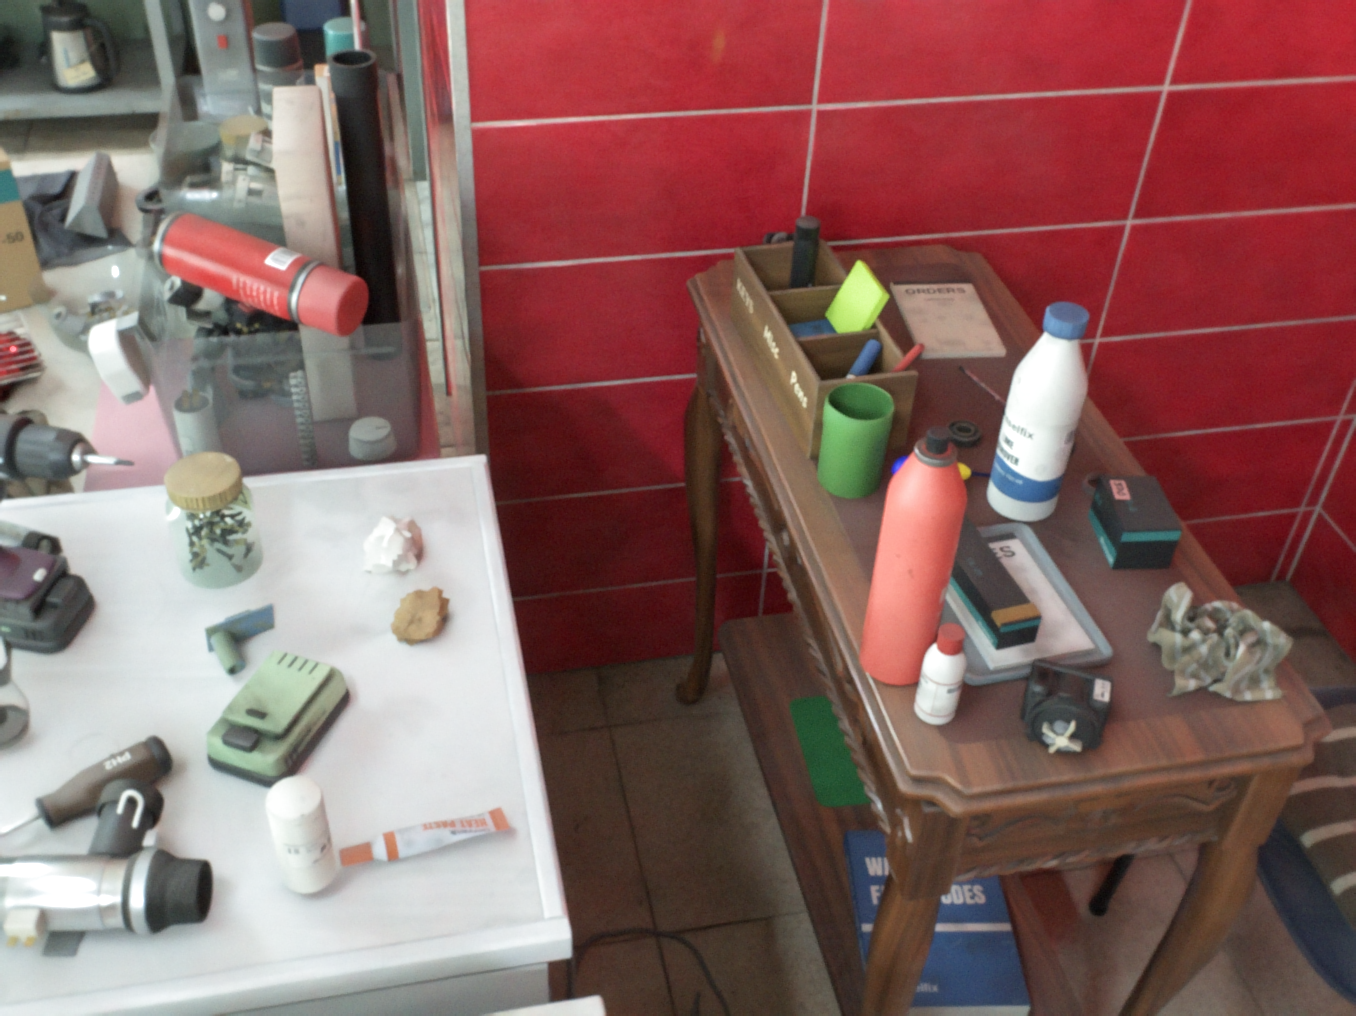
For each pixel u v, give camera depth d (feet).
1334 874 4.972
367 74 4.863
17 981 3.290
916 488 3.798
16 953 3.346
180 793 3.726
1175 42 6.215
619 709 7.725
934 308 5.866
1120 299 7.066
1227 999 6.492
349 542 4.521
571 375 6.671
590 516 7.250
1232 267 7.084
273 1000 3.351
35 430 3.706
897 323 5.814
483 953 3.407
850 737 4.759
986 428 5.267
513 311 6.384
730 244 6.396
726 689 7.871
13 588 4.008
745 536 7.563
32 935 3.253
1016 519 4.841
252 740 3.677
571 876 6.875
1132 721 4.159
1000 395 5.438
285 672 3.869
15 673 4.033
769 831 7.128
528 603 7.547
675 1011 6.344
